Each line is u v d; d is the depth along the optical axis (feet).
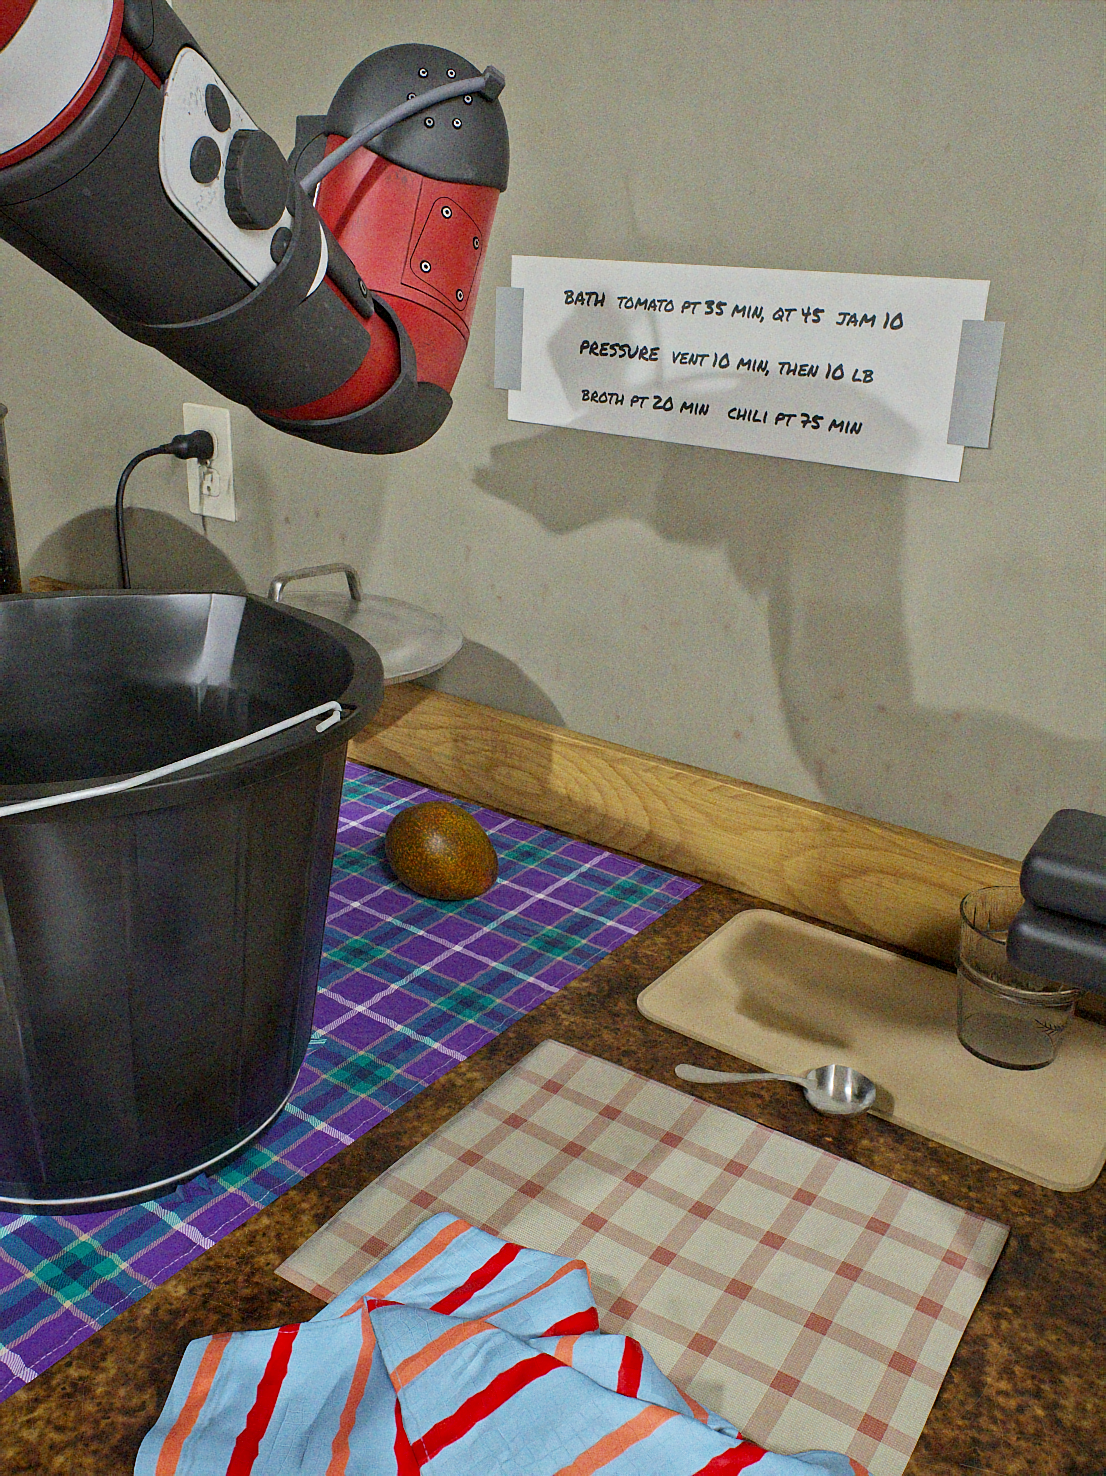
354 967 2.973
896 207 2.778
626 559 3.444
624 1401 1.687
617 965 3.034
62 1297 2.031
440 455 3.718
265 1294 2.058
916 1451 1.837
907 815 3.172
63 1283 2.058
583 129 3.160
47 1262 2.098
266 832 2.026
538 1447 1.689
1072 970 1.562
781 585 3.196
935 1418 1.890
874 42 2.709
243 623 2.676
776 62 2.840
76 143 1.207
